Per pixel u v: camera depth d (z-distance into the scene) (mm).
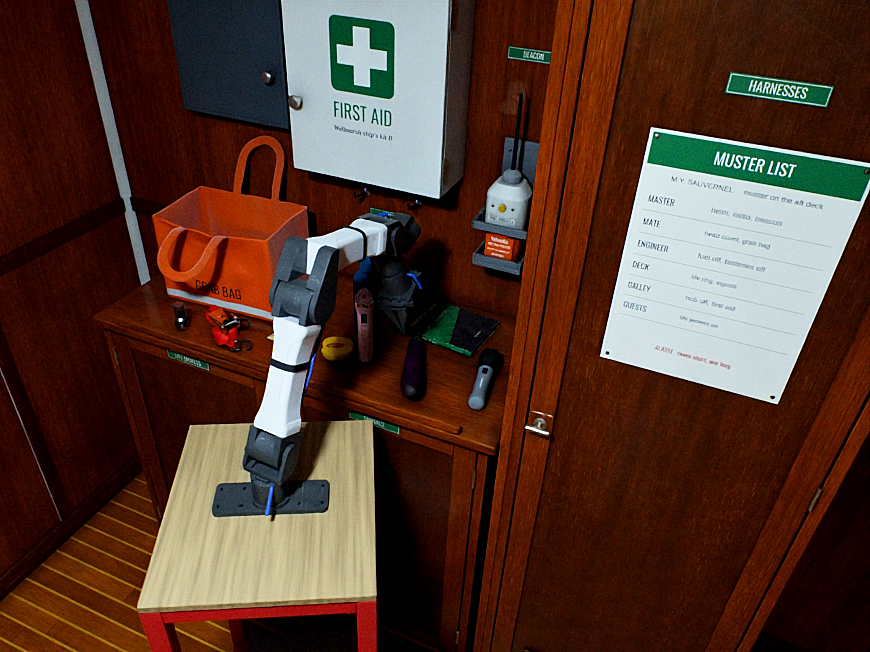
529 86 1408
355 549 1160
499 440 1364
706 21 853
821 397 1047
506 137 1477
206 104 1661
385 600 1813
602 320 1129
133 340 1666
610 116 951
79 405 2116
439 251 1705
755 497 1189
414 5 1274
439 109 1360
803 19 812
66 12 1734
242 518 1203
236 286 1646
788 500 1158
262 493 1186
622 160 982
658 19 872
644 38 890
